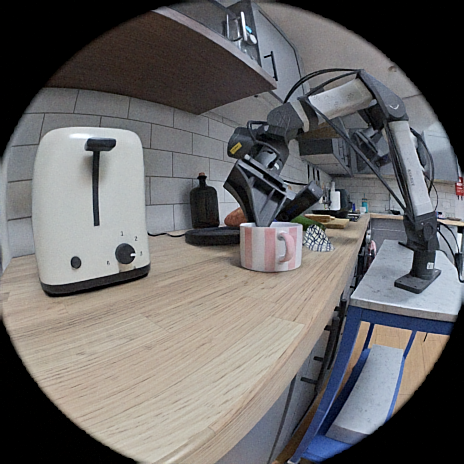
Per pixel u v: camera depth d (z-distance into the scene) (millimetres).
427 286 285
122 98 542
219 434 62
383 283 353
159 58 381
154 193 708
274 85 568
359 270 1075
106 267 209
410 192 305
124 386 80
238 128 414
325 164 2098
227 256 369
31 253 384
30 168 355
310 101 345
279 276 255
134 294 204
